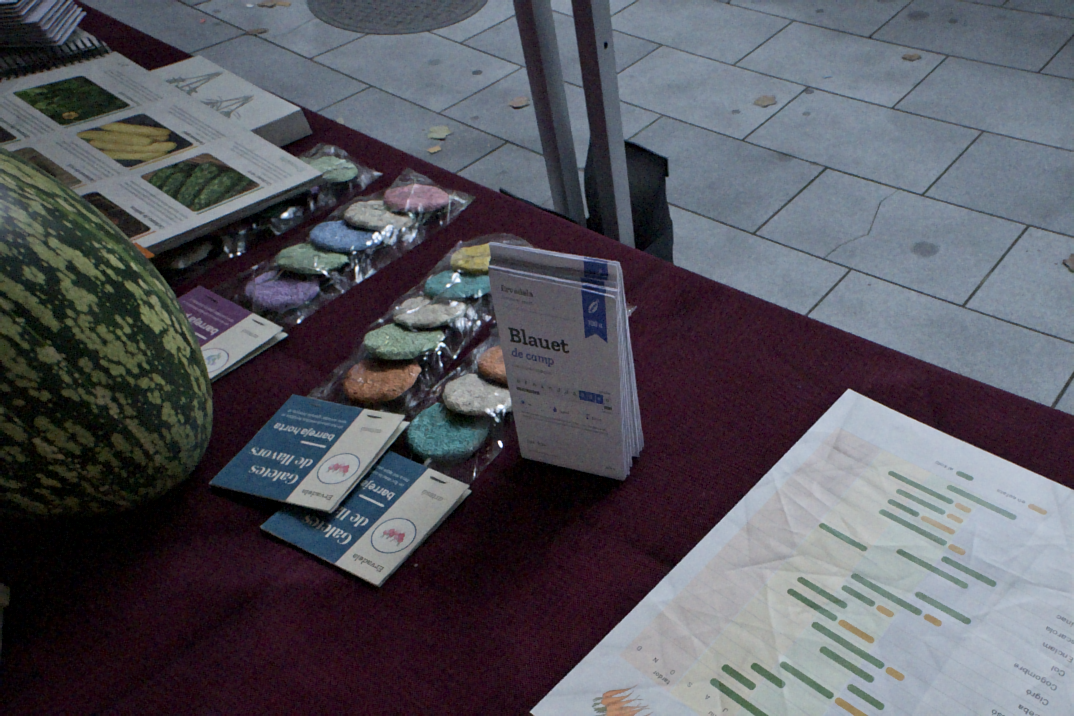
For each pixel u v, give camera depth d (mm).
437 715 354
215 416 480
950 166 2103
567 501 432
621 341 383
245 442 466
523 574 402
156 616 392
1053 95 2297
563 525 421
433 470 441
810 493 429
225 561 412
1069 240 1873
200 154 618
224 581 404
